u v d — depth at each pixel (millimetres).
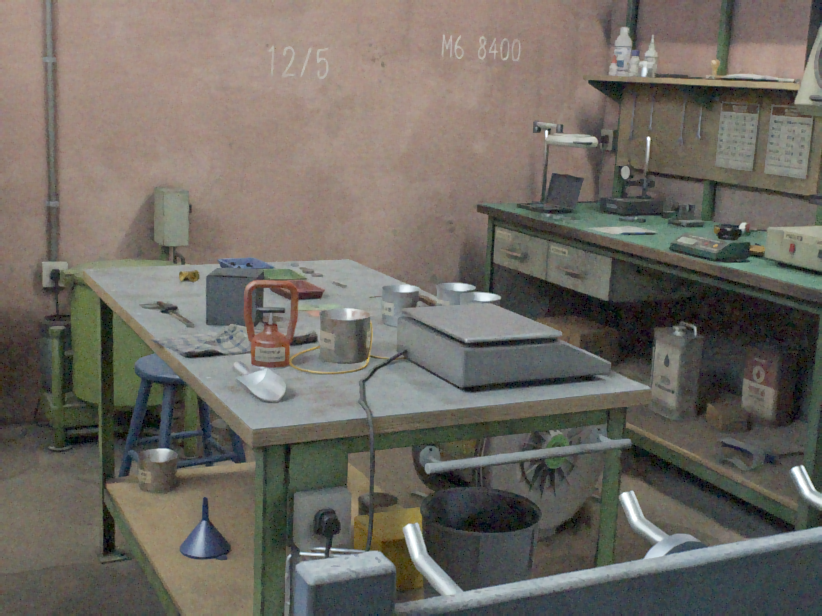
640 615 326
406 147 4600
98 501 3448
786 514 3205
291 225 4452
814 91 3252
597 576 318
